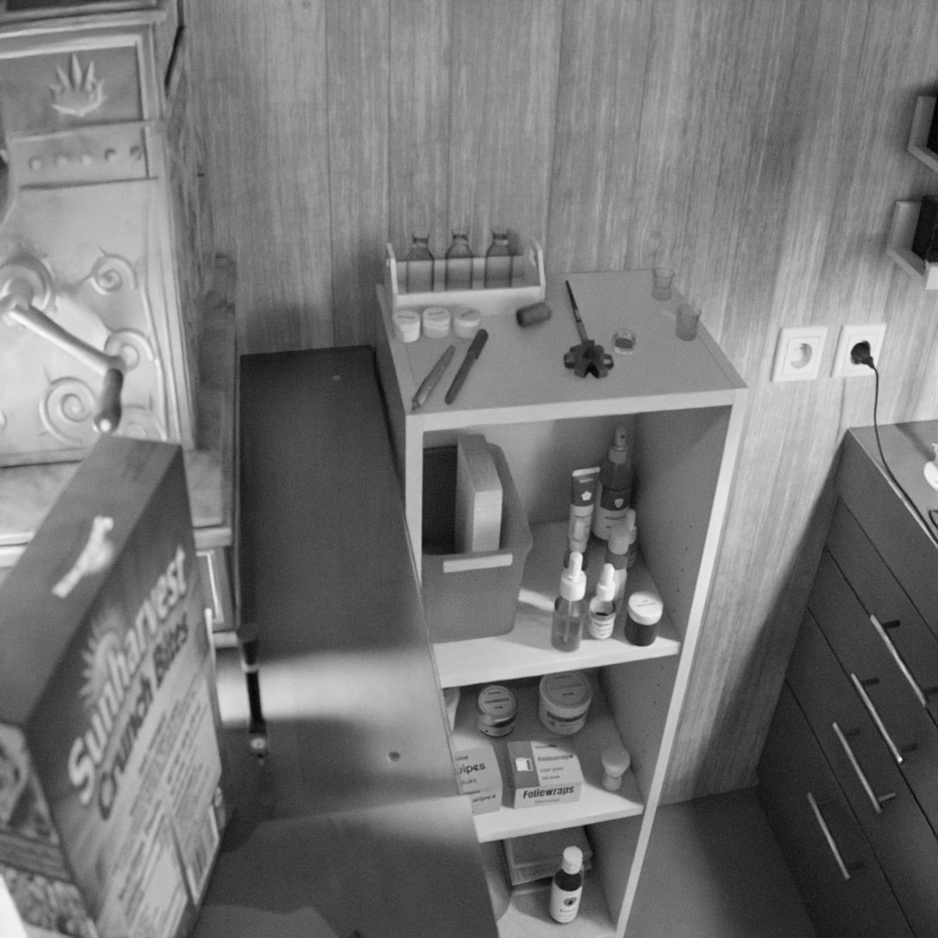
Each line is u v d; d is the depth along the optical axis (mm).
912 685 1320
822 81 1203
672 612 1309
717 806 1937
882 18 1169
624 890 1576
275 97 1092
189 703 614
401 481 1095
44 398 804
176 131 808
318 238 1192
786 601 1696
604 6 1107
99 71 681
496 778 1414
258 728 738
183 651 596
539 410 1040
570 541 1317
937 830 1323
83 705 460
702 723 1825
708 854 1849
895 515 1392
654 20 1126
